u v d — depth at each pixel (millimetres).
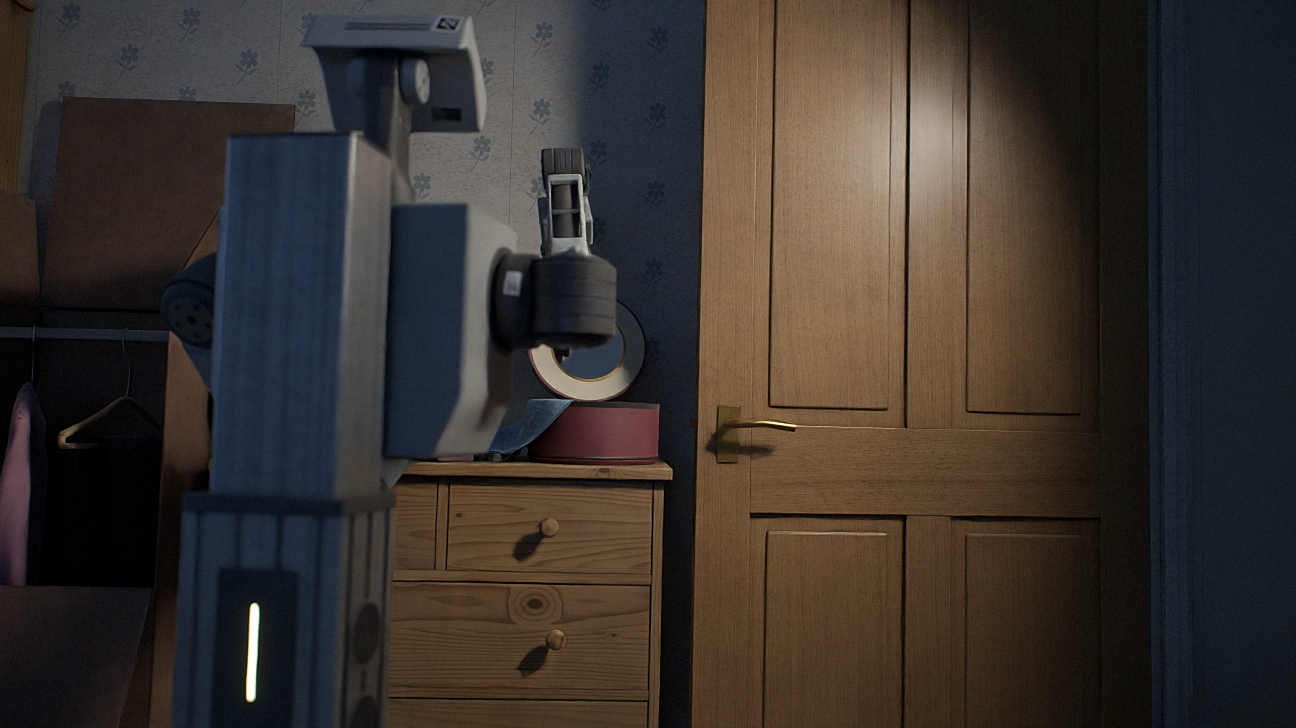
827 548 1791
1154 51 1959
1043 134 1882
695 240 2098
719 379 1783
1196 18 2164
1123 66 1903
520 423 1826
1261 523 2102
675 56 2120
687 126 2112
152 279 1993
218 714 840
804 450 1793
